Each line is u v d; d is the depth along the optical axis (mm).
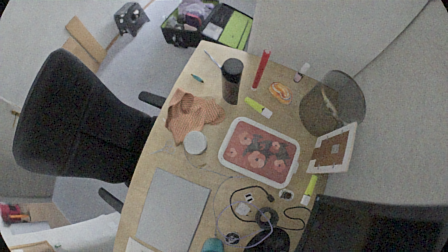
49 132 272
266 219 491
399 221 90
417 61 173
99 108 460
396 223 93
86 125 414
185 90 625
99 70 1538
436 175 89
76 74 329
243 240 468
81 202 1087
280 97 562
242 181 531
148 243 436
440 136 98
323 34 438
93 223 685
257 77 538
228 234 470
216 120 589
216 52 683
